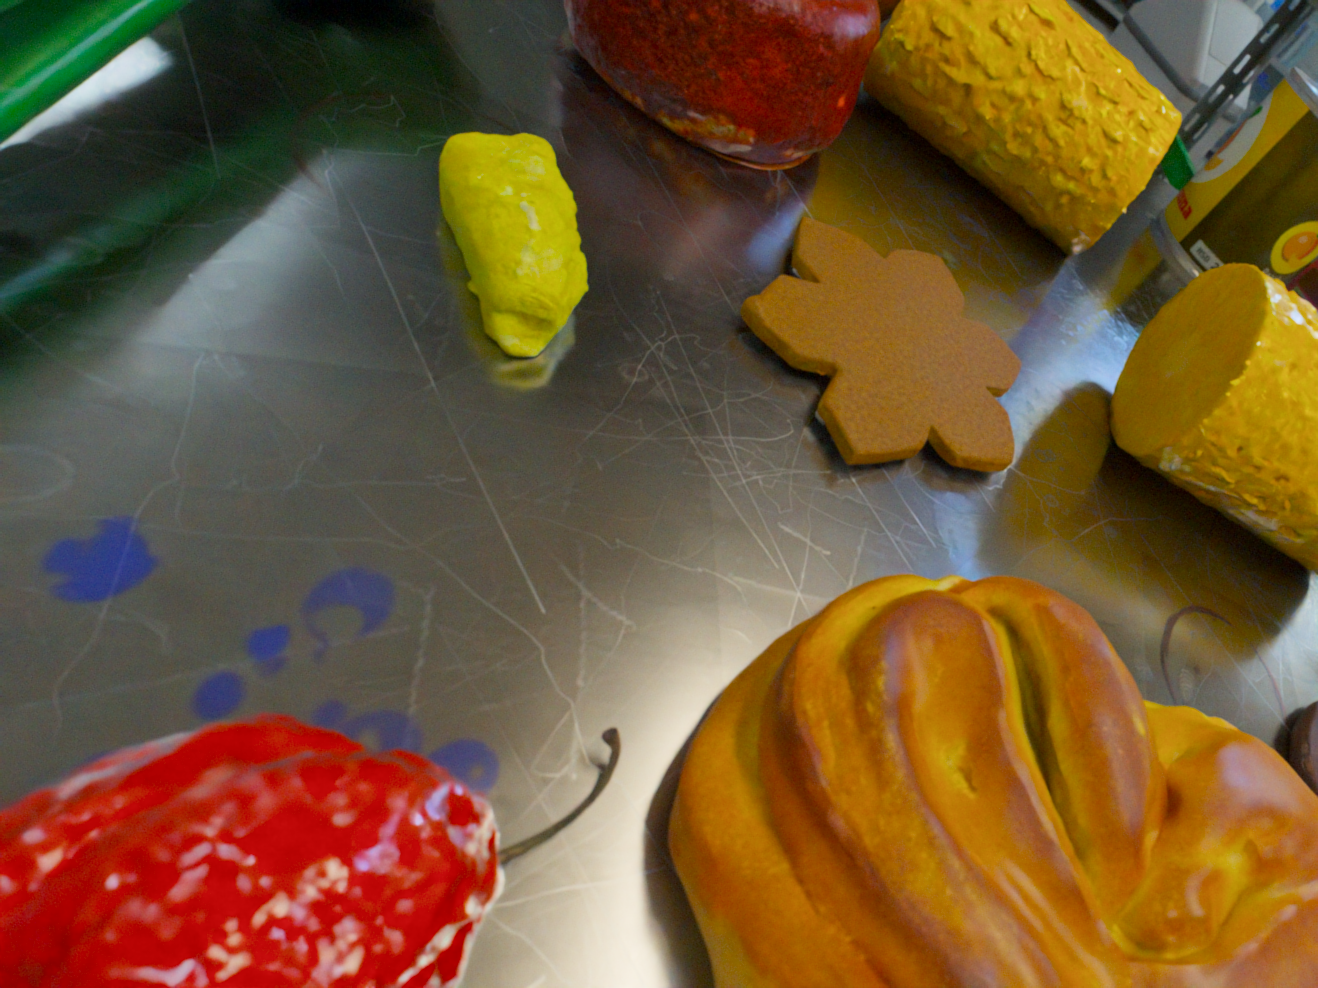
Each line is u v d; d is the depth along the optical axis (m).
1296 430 0.219
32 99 0.105
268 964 0.057
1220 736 0.140
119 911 0.056
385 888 0.065
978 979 0.086
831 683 0.111
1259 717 0.219
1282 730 0.222
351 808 0.066
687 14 0.186
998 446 0.206
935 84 0.275
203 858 0.059
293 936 0.059
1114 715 0.122
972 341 0.231
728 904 0.092
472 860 0.075
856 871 0.092
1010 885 0.099
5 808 0.063
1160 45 1.982
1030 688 0.139
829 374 0.188
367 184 0.146
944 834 0.098
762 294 0.185
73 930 0.055
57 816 0.060
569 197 0.153
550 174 0.148
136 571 0.094
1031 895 0.099
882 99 0.300
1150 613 0.217
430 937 0.069
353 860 0.064
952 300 0.238
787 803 0.099
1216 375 0.222
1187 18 1.915
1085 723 0.119
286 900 0.060
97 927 0.055
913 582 0.138
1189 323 0.255
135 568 0.094
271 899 0.059
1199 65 1.914
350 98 0.156
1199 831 0.117
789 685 0.110
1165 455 0.232
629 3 0.187
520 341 0.142
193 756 0.069
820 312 0.194
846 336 0.194
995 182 0.306
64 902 0.056
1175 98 1.966
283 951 0.059
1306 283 0.502
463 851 0.073
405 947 0.066
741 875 0.094
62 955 0.055
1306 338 0.220
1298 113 0.377
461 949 0.082
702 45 0.191
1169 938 0.106
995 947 0.090
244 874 0.059
